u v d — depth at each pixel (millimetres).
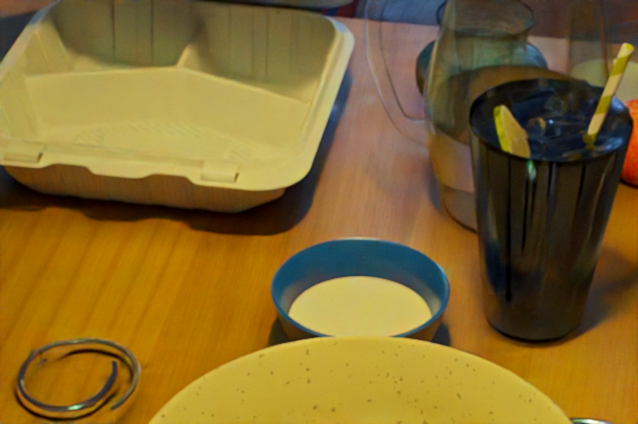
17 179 1079
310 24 1187
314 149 1055
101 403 921
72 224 1061
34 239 1047
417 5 2961
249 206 1066
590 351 977
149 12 1199
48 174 1066
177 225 1064
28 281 1013
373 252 985
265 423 851
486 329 990
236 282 1019
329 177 1113
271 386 846
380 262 986
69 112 1143
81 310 992
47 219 1064
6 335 971
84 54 1209
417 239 1060
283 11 1188
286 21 1191
